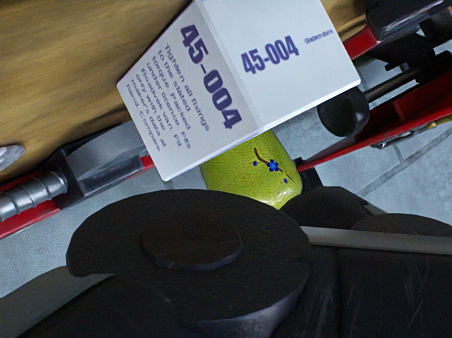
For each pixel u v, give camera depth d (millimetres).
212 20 197
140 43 227
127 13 183
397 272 54
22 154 317
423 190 1081
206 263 53
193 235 58
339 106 644
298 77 208
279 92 203
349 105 629
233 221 61
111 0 164
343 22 473
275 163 663
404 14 354
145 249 55
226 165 659
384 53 737
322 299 52
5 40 152
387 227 119
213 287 51
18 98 215
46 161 397
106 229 59
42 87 218
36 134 300
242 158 656
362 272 54
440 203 1099
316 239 60
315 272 54
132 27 200
